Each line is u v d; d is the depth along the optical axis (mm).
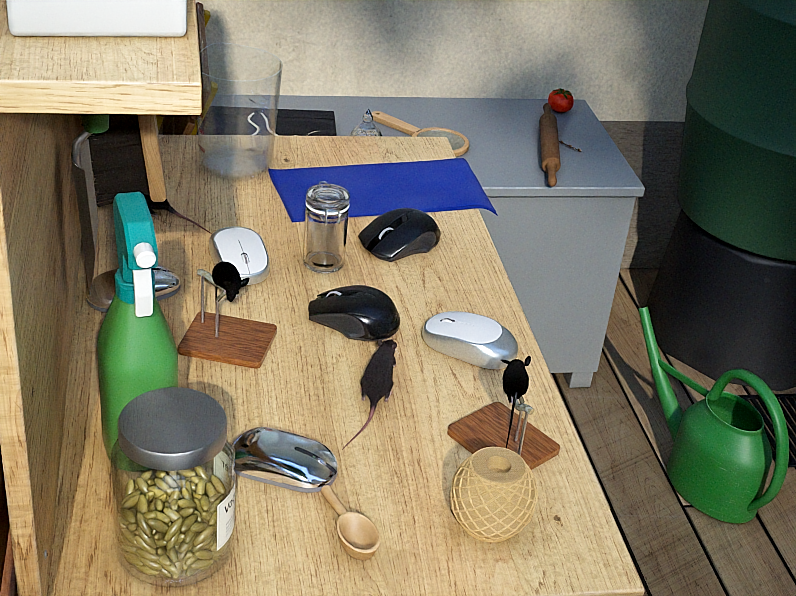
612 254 2537
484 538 1077
